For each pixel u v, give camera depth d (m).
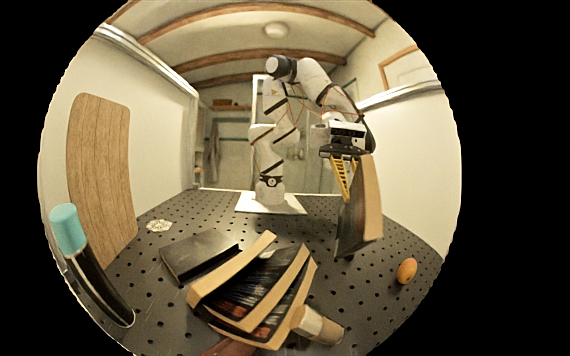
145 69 0.355
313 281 0.231
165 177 0.647
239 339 0.093
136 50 0.234
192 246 0.311
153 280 0.195
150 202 0.529
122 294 0.121
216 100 2.012
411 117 0.298
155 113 0.506
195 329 0.116
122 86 0.279
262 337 0.083
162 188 0.623
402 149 0.399
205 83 1.877
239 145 2.285
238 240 0.395
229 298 0.160
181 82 0.608
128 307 0.092
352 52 0.964
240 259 0.186
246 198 0.763
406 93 0.270
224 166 2.354
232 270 0.164
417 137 0.284
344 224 0.205
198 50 1.124
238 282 0.205
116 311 0.057
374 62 0.688
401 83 0.465
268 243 0.232
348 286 0.191
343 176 0.230
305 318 0.096
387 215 0.487
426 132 0.217
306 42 1.044
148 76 0.389
